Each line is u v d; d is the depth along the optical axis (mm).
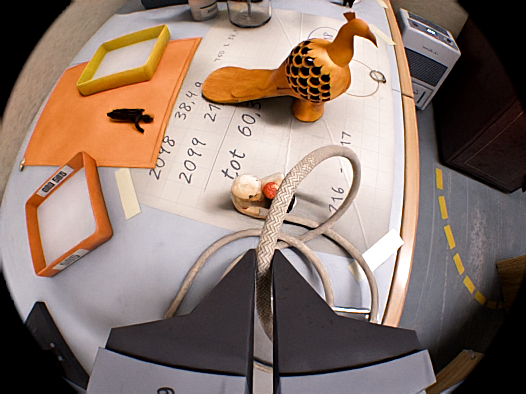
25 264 209
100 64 302
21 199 241
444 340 886
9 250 215
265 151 245
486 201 1118
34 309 176
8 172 262
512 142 700
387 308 194
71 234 216
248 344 52
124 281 208
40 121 284
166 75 283
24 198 241
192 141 251
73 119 274
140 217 228
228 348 51
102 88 277
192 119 260
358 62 285
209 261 214
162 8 361
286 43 297
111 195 236
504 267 892
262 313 100
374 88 270
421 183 1171
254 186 167
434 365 840
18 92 234
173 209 229
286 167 239
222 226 223
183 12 345
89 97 285
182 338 52
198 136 253
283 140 248
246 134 251
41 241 214
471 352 494
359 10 337
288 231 220
